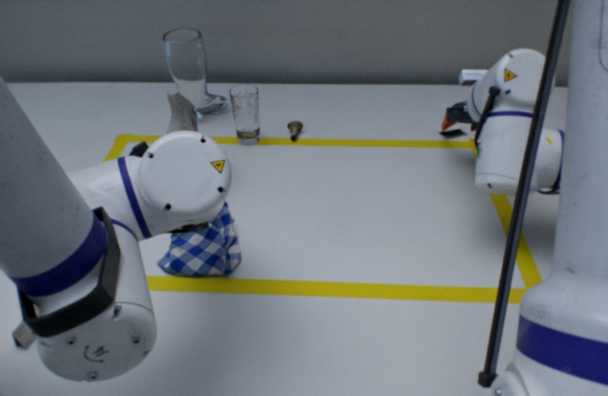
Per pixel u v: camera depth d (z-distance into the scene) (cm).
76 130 125.4
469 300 79.6
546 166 77.8
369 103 133.5
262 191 103.6
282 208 99.0
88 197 50.8
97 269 41.1
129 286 42.9
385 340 74.0
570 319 30.9
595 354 29.3
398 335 74.6
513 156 78.3
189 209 52.8
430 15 133.2
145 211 53.3
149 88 143.6
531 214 95.9
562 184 36.4
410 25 135.3
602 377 28.8
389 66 143.0
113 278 41.3
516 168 78.0
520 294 80.2
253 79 148.8
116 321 40.4
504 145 79.0
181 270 84.2
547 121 123.9
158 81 151.7
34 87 146.5
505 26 133.3
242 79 149.1
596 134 32.9
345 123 125.3
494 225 93.6
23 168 33.9
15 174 33.5
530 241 90.0
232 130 123.8
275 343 74.0
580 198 33.6
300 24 137.5
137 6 137.8
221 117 129.2
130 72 150.5
